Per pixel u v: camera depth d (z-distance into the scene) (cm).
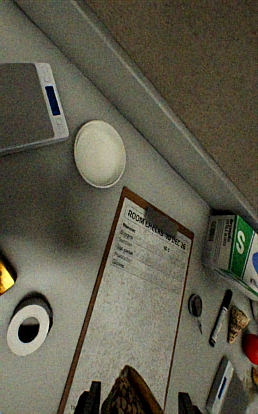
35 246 25.9
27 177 26.3
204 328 41.5
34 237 26.0
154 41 24.0
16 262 24.6
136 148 36.7
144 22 22.8
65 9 24.4
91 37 25.8
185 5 19.6
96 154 31.7
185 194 42.7
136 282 33.2
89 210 30.5
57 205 28.0
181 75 25.7
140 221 35.0
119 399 10.5
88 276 29.3
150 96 28.7
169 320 36.1
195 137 33.0
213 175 36.2
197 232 43.5
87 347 27.8
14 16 27.5
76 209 29.4
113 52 25.9
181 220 41.2
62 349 26.4
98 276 29.9
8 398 22.8
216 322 43.8
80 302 28.3
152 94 28.6
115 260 31.5
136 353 31.8
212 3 18.4
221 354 43.6
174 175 41.4
